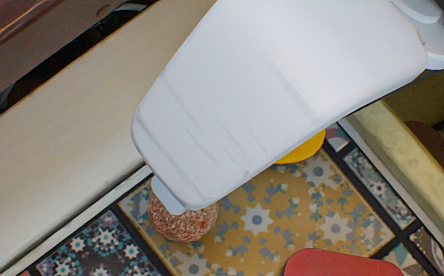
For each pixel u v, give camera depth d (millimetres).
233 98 278
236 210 456
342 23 284
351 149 467
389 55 290
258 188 459
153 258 451
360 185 462
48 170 460
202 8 485
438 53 326
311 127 271
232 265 449
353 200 459
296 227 455
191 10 484
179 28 481
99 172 460
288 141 274
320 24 277
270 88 273
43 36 430
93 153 463
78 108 469
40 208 455
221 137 283
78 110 469
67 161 461
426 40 327
